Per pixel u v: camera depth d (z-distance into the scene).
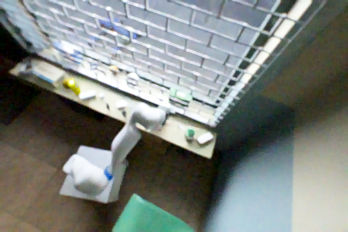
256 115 0.998
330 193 0.496
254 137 1.136
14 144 1.588
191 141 1.187
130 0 2.938
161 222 1.016
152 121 0.541
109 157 1.218
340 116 0.564
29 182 1.452
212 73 2.305
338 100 0.596
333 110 0.600
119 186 1.389
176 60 2.354
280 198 0.683
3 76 1.927
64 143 1.642
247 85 0.821
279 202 0.679
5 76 1.933
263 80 0.674
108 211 1.412
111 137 1.721
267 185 0.797
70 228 1.331
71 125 1.737
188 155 1.707
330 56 0.572
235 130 1.244
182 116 1.273
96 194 0.563
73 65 1.336
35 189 1.432
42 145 1.611
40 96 1.859
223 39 2.691
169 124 1.233
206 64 2.377
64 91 1.272
